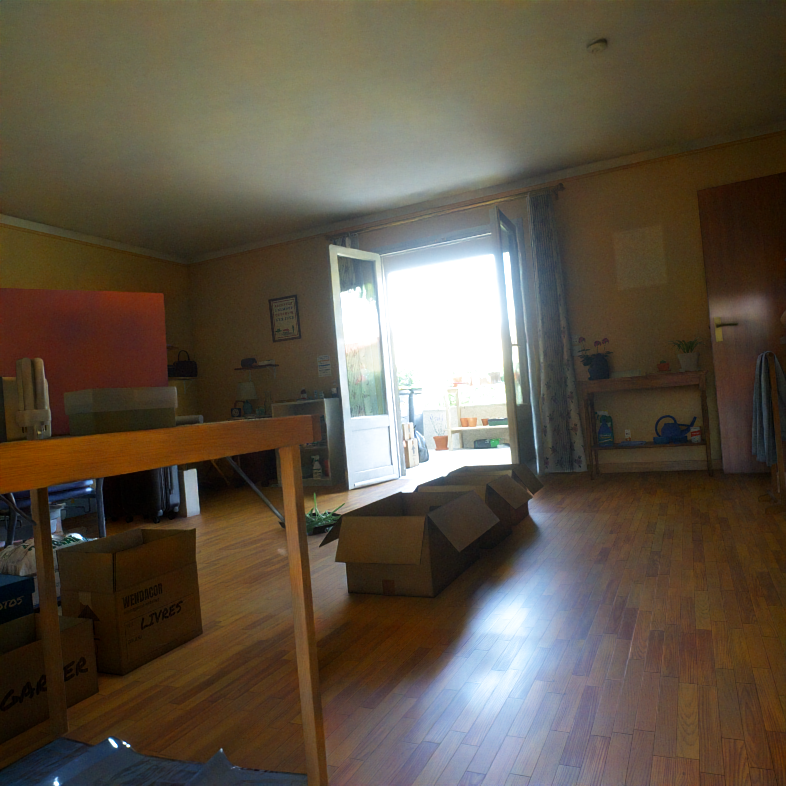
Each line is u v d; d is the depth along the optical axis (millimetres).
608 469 4956
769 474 4178
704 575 2165
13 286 4991
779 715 1232
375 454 5516
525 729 1272
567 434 4990
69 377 1028
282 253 6266
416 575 2203
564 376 4977
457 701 1418
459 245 5655
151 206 5095
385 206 5633
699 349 4666
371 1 2738
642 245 4820
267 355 6373
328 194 5188
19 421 759
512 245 5147
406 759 1201
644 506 3478
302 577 1098
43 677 1488
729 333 4288
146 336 1091
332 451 5708
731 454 4303
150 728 1406
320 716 1110
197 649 1877
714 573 2177
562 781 1089
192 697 1550
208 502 5228
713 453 4640
